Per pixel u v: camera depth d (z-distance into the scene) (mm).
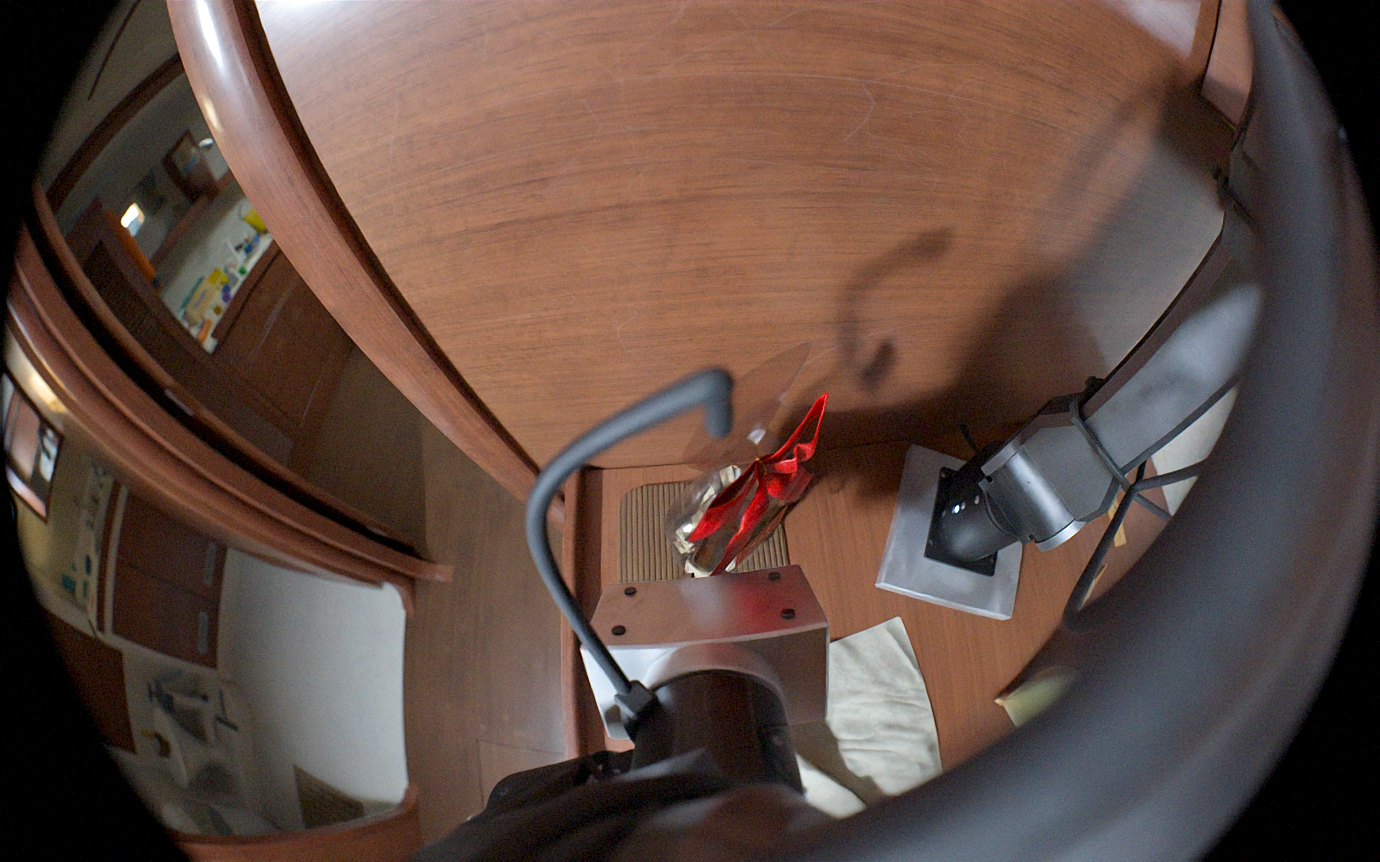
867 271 219
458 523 1276
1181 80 77
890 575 324
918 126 146
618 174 165
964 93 130
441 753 829
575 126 144
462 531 1260
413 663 994
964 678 275
